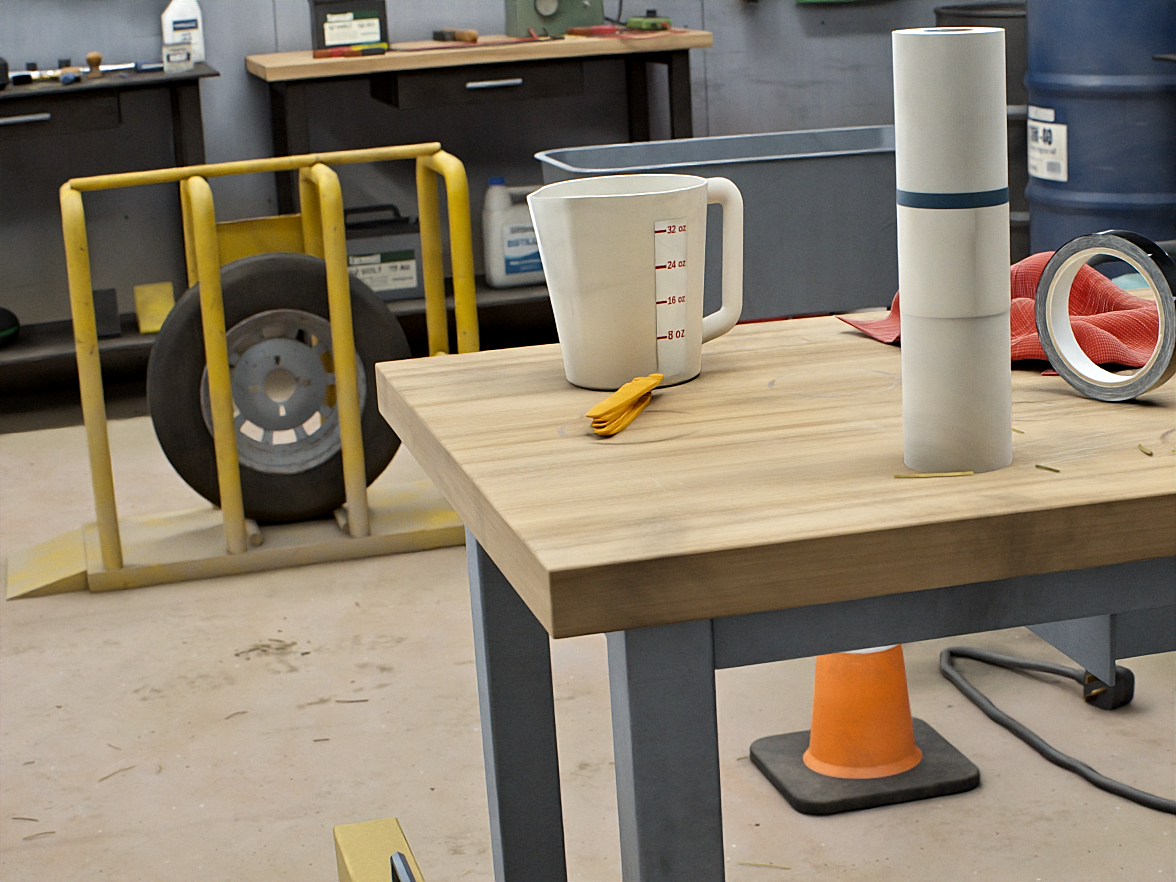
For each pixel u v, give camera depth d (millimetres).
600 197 1494
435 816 3107
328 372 4589
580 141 6391
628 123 6360
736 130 6521
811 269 4458
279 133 6027
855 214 4445
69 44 5876
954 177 1242
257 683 3672
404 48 5858
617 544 1185
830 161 4390
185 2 5838
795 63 6514
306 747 3382
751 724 3401
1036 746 3240
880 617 1279
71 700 3629
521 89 5760
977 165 1242
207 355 4161
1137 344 1612
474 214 6361
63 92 5784
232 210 6147
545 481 1319
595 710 3487
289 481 4405
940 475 1291
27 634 3982
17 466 5259
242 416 4427
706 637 1239
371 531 4383
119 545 4210
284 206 6090
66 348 5599
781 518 1220
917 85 1233
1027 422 1413
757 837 2997
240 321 4290
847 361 1615
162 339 4264
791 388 1535
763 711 3452
